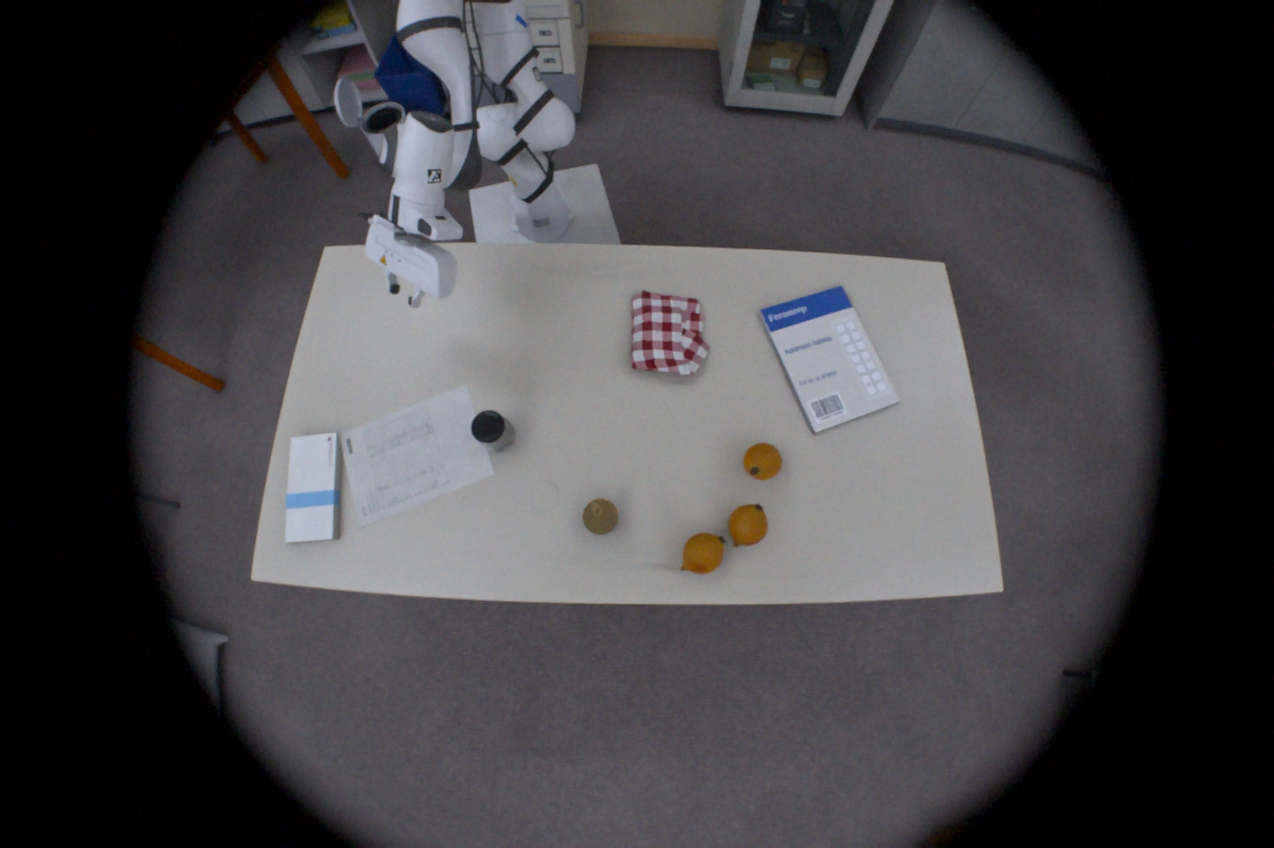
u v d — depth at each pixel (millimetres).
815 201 2063
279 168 2057
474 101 774
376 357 983
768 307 1034
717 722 1437
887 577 881
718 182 2073
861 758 1407
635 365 971
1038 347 1888
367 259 1056
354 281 1037
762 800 1364
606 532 858
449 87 771
